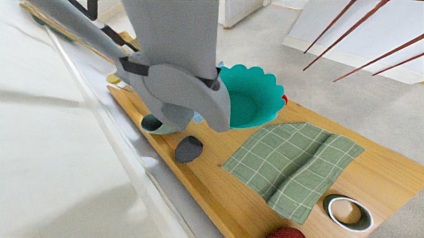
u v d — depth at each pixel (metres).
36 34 0.416
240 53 1.403
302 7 1.480
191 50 0.066
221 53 1.471
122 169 0.181
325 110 0.963
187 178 0.234
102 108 0.262
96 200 0.126
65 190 0.115
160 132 0.254
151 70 0.069
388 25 0.755
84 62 0.524
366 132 0.849
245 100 0.309
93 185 0.136
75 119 0.203
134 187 0.169
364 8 0.762
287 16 1.475
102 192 0.136
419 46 0.743
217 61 1.433
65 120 0.187
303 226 0.204
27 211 0.090
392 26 0.748
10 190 0.093
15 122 0.136
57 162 0.131
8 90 0.164
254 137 0.276
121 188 0.155
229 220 0.210
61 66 0.337
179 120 0.138
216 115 0.097
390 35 0.782
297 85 1.097
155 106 0.101
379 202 0.196
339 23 0.894
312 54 1.190
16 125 0.134
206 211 0.202
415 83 0.902
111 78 0.352
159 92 0.085
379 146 0.223
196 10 0.053
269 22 1.502
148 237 0.129
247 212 0.227
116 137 0.214
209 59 0.076
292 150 0.250
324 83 1.051
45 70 0.266
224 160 0.272
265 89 0.232
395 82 0.934
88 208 0.116
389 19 0.734
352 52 0.984
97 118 0.240
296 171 0.225
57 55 0.385
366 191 0.204
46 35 0.483
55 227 0.093
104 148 0.192
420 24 0.680
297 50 1.247
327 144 0.227
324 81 1.058
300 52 1.230
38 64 0.267
